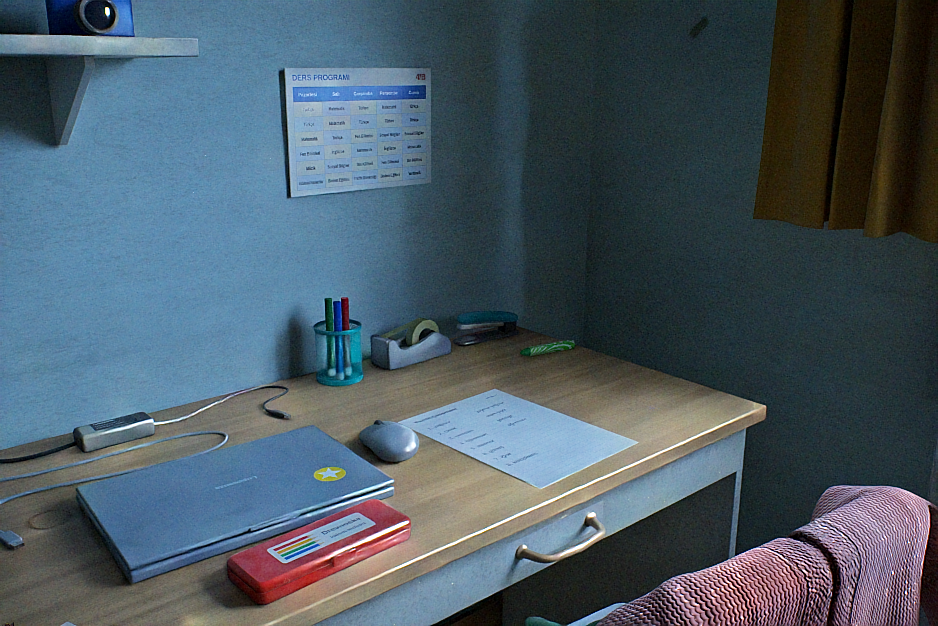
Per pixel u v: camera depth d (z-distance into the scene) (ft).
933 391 4.687
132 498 3.394
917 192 4.197
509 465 3.854
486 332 5.733
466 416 4.400
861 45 4.192
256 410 4.486
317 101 4.737
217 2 4.306
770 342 5.407
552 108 5.950
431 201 5.435
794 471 5.435
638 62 5.812
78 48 3.279
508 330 5.729
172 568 3.029
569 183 6.212
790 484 5.474
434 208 5.461
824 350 5.136
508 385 4.843
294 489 3.467
